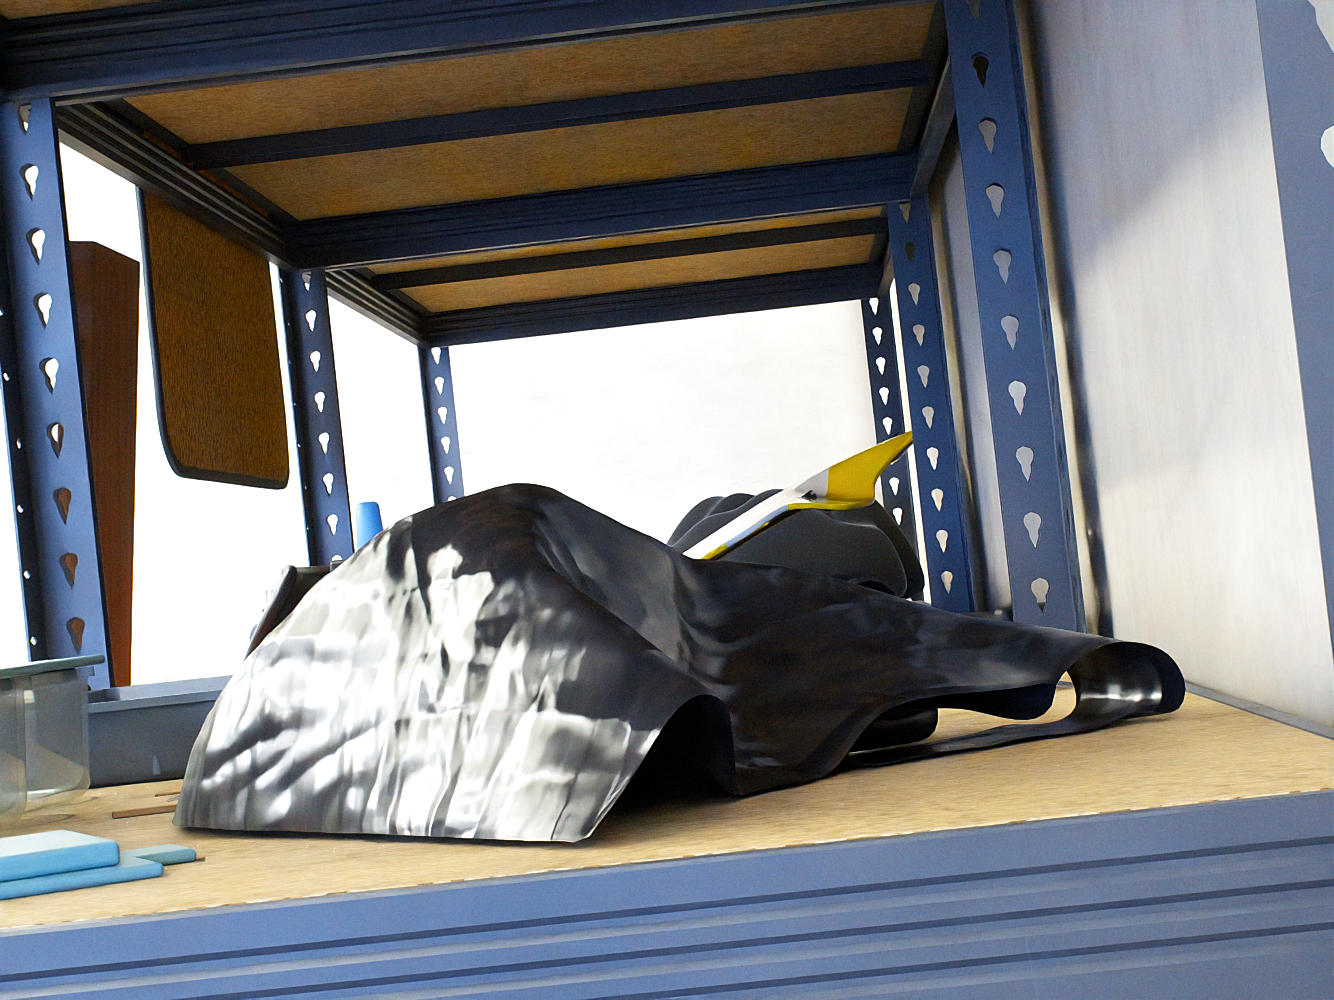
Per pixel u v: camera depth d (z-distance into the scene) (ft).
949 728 3.180
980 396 7.343
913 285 9.952
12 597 15.175
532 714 2.361
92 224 15.208
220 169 6.890
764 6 4.968
